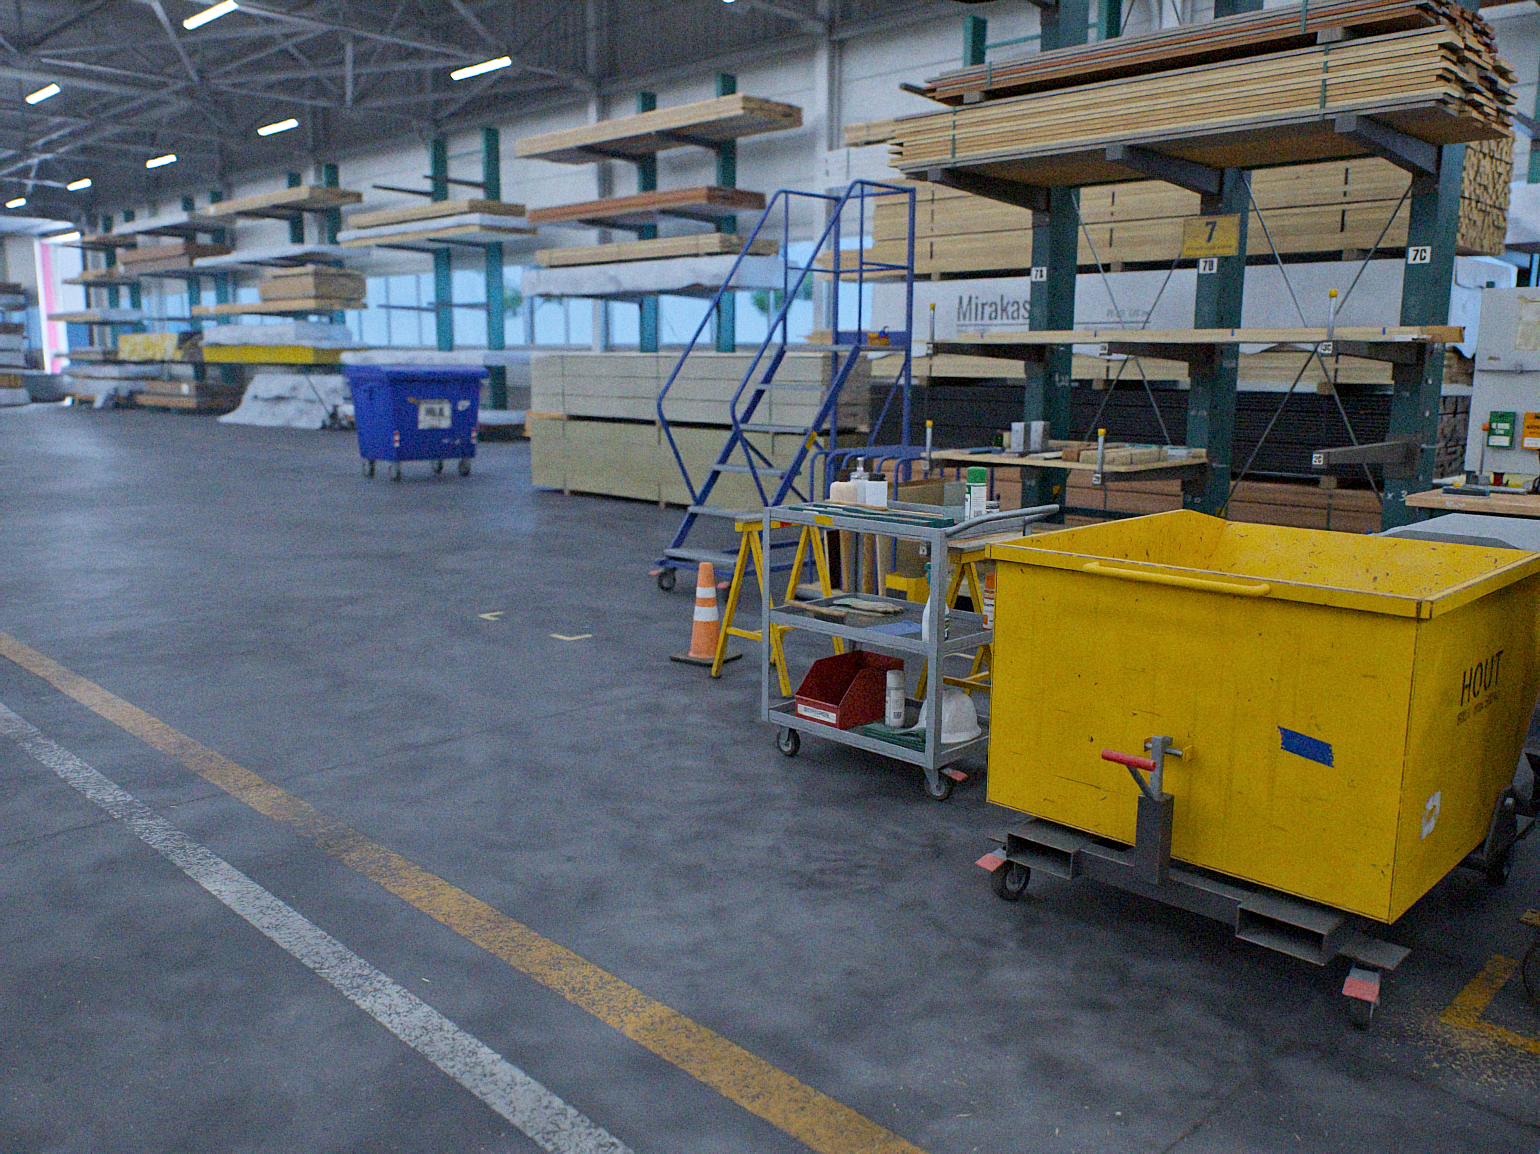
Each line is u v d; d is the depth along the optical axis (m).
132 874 3.361
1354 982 2.569
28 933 3.013
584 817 3.805
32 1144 2.207
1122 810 2.936
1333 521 7.442
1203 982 2.818
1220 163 5.971
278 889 3.273
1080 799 3.014
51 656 5.790
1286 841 2.662
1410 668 2.443
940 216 9.221
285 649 5.964
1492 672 2.850
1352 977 2.588
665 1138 2.238
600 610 6.950
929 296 9.328
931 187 9.244
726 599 7.120
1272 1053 2.530
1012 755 3.141
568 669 5.621
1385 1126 2.290
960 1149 2.213
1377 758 2.507
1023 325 8.762
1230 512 7.891
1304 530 3.853
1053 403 7.116
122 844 3.567
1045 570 3.009
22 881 3.311
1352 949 2.636
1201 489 6.416
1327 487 7.430
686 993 2.751
